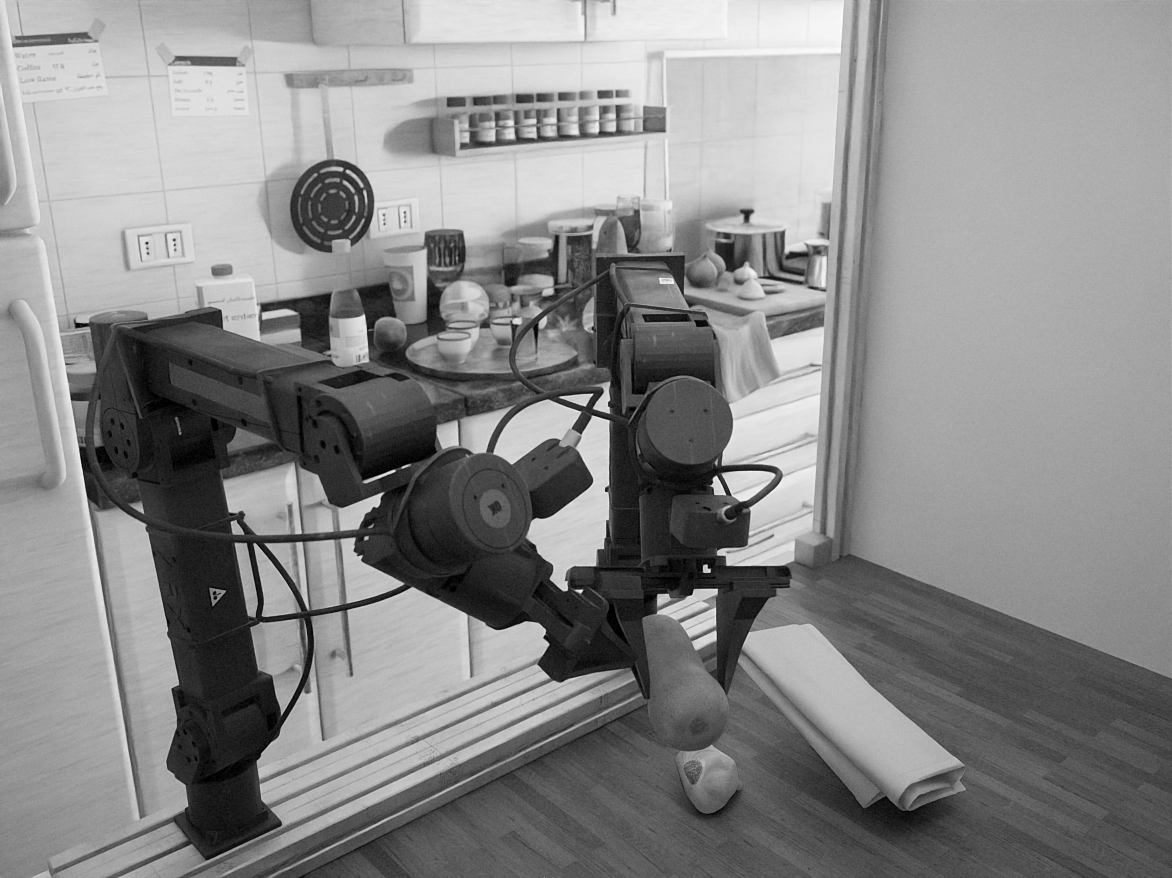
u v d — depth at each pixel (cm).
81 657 151.3
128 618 163.8
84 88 198.4
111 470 159.0
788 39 309.4
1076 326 130.4
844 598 150.5
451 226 254.2
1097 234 126.2
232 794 98.1
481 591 74.3
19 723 148.0
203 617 91.8
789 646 117.0
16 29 189.6
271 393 75.5
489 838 106.1
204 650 92.2
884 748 104.4
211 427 90.0
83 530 147.3
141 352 84.8
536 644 218.4
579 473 76.0
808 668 114.2
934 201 140.6
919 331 146.4
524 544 79.2
